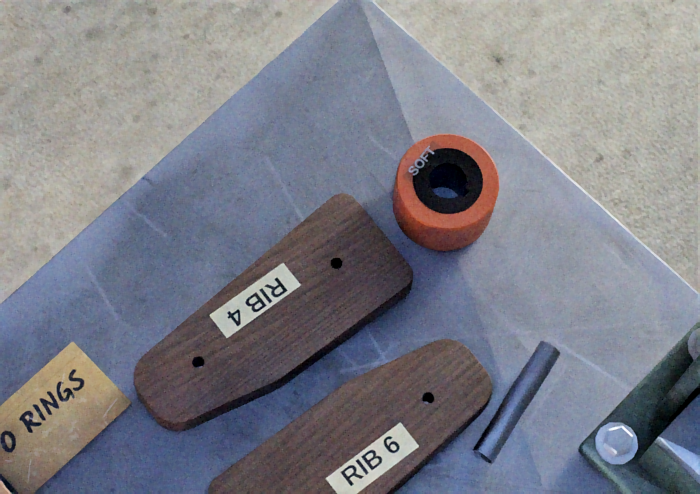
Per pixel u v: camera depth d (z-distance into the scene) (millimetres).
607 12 2237
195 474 1163
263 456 1144
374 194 1233
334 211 1202
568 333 1204
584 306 1210
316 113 1252
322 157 1241
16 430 1162
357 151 1244
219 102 2180
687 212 2150
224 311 1176
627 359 1199
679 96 2201
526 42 2220
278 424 1176
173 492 1159
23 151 2150
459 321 1204
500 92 2196
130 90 2182
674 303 1213
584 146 2175
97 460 1165
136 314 1199
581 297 1212
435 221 1179
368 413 1156
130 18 2214
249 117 1250
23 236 2114
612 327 1206
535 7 2236
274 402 1181
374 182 1236
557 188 1239
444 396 1161
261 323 1174
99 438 1170
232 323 1173
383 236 1197
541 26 2228
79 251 1213
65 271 1208
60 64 2190
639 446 1166
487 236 1225
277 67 1263
